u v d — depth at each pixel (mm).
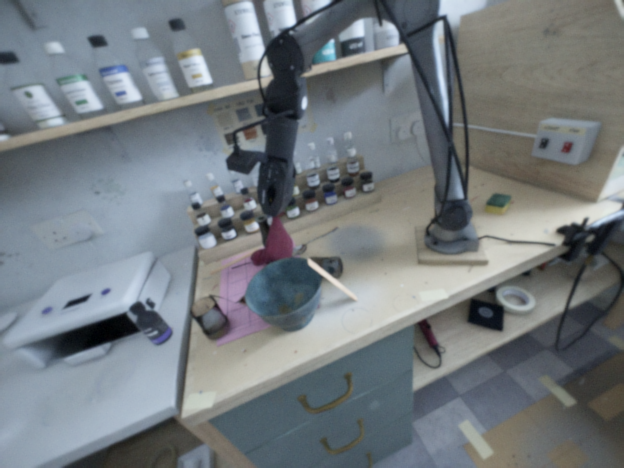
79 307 530
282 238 631
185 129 725
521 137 754
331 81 793
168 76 583
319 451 707
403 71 853
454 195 511
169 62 646
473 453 954
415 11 367
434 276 550
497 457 933
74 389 494
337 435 696
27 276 768
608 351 1145
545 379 1105
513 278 1039
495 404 1067
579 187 662
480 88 821
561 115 645
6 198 666
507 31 694
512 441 961
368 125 901
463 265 559
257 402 500
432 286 529
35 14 534
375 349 552
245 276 672
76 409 458
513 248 572
